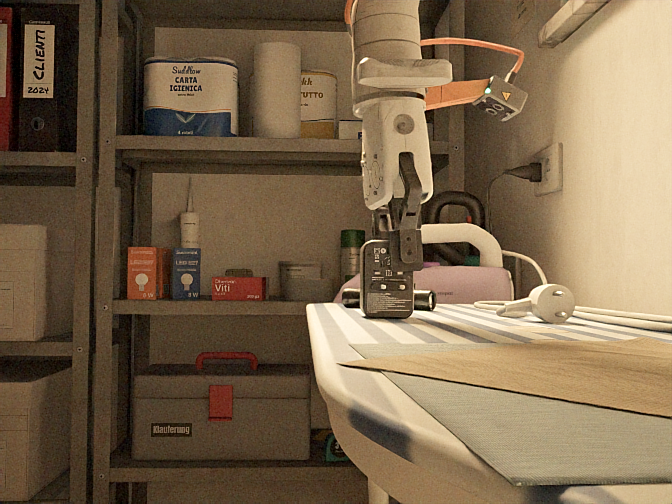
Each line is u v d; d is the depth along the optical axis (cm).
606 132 100.1
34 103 158.6
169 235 198.3
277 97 165.0
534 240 130.5
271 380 163.0
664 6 84.3
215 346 197.9
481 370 32.7
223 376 162.6
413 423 22.0
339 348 43.2
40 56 159.0
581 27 109.4
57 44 159.3
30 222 196.5
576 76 111.2
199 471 156.4
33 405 156.3
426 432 21.0
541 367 33.8
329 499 198.2
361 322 65.7
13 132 160.8
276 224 199.8
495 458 17.5
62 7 177.5
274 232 199.7
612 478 15.9
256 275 199.1
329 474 157.8
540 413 23.3
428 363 34.9
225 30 200.8
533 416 22.7
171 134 165.8
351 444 28.6
